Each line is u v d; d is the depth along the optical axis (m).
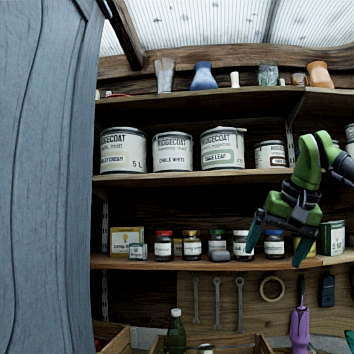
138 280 1.017
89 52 0.506
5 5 0.283
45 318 0.327
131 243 0.869
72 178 0.438
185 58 1.101
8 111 0.281
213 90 0.828
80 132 0.472
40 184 0.357
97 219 1.081
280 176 0.811
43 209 0.362
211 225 1.008
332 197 0.955
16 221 0.298
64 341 0.369
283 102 0.885
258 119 1.045
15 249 0.290
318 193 0.412
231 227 0.996
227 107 0.931
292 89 0.790
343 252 0.768
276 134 1.026
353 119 0.983
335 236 0.748
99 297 1.028
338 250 0.743
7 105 0.278
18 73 0.293
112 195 1.086
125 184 0.946
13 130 0.296
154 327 0.980
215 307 0.943
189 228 1.019
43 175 0.365
